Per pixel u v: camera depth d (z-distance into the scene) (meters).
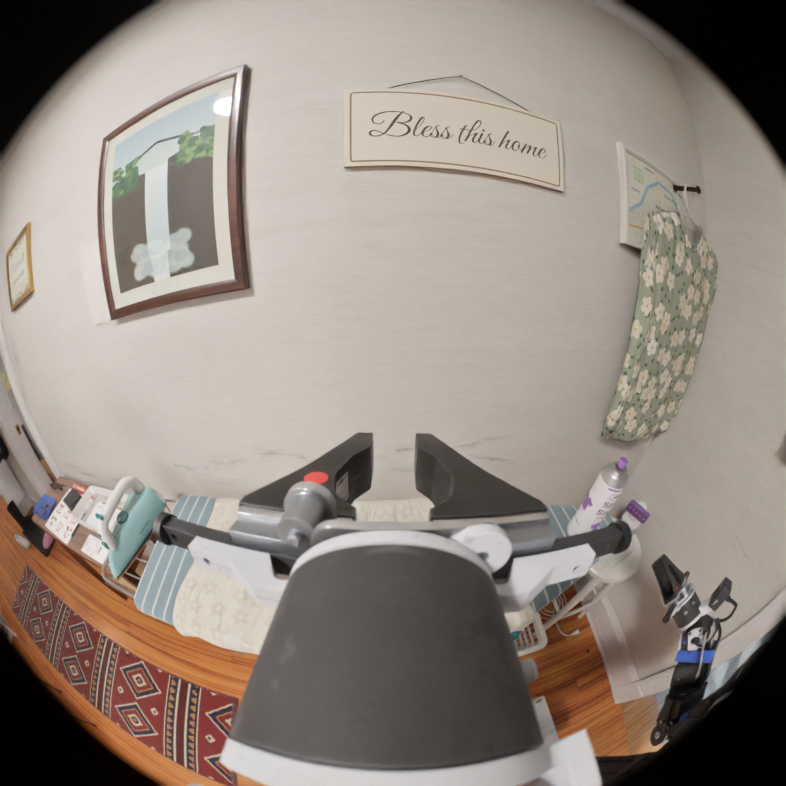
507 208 0.397
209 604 0.367
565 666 0.666
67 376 0.464
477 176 0.369
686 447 0.564
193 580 0.404
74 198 0.238
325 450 0.630
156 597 0.341
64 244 0.289
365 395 0.565
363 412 0.585
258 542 0.074
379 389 0.560
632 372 0.495
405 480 0.695
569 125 0.294
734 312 0.333
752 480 0.256
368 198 0.385
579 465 0.741
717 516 0.369
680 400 0.565
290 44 0.195
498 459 0.685
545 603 0.381
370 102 0.287
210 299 0.441
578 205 0.385
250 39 0.163
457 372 0.553
